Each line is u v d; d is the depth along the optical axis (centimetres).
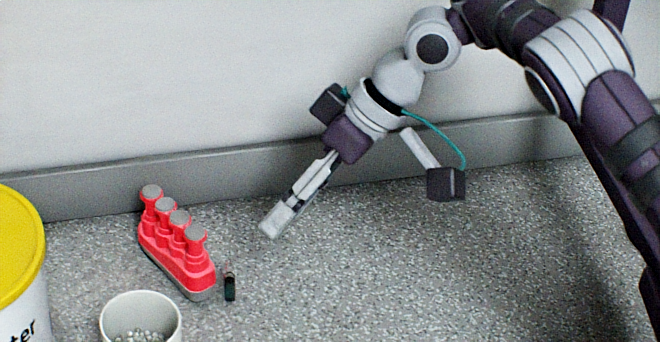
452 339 92.4
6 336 78.4
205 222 100.9
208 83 94.8
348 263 98.3
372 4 93.6
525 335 93.2
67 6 85.7
